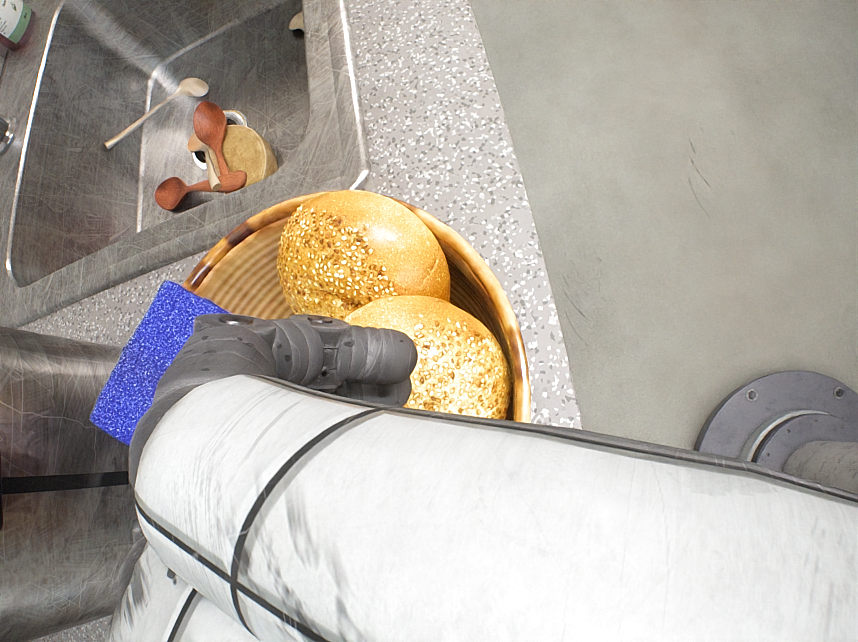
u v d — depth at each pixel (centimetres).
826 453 70.1
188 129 59.3
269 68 57.3
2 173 43.9
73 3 50.0
